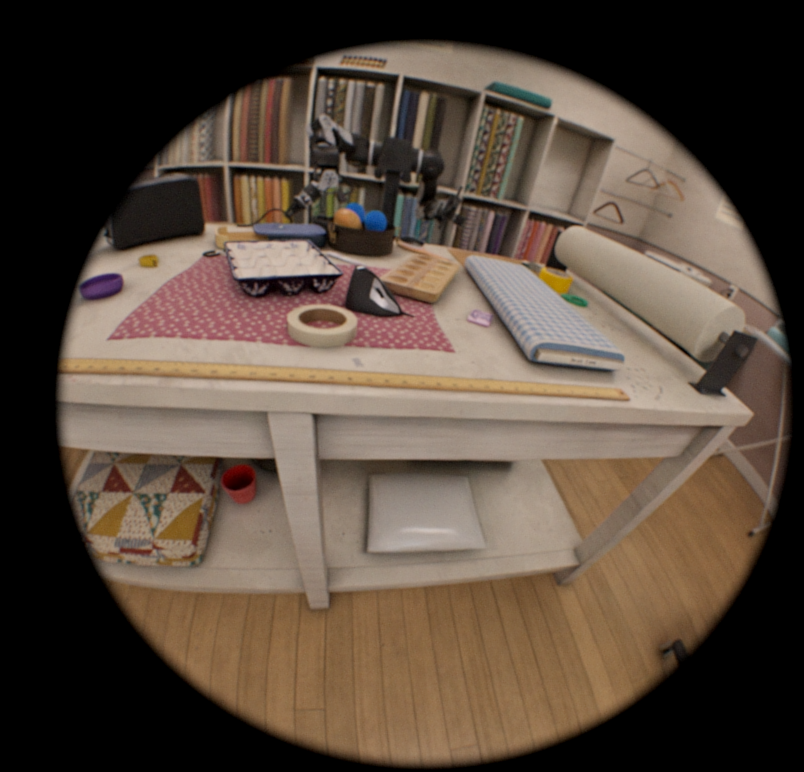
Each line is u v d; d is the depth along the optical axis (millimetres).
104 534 729
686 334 643
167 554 760
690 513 1551
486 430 561
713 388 647
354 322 528
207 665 763
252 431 485
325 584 834
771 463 1688
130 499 828
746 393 1910
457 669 896
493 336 641
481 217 2372
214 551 872
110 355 391
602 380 580
